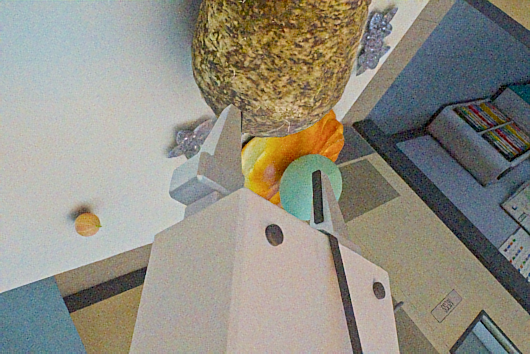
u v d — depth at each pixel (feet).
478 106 13.769
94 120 0.876
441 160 11.527
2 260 1.054
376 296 0.450
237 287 0.306
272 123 0.751
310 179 1.207
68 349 4.629
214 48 0.689
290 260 0.365
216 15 0.660
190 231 0.388
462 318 6.003
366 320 0.417
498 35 10.230
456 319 5.934
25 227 1.009
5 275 1.113
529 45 6.286
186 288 0.348
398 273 6.094
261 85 0.684
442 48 8.614
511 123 14.267
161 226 1.457
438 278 6.404
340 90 0.773
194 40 0.738
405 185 7.899
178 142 1.087
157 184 1.227
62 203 1.025
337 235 0.536
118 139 0.969
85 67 0.760
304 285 0.365
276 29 0.625
